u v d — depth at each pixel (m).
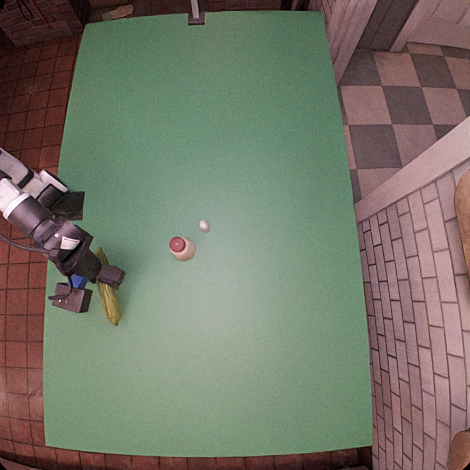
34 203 0.449
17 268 1.580
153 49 0.943
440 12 1.608
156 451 0.684
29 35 1.866
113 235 0.805
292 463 1.356
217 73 0.917
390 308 1.087
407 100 1.798
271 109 0.886
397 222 1.011
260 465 1.357
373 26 1.695
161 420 0.701
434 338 0.818
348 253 0.789
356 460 1.352
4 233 1.626
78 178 0.843
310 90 0.901
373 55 1.877
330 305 0.760
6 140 1.762
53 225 0.452
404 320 0.989
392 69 1.852
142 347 0.741
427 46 1.905
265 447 0.685
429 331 0.844
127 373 0.727
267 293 0.768
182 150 0.859
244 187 0.833
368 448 1.270
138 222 0.813
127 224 0.812
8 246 1.609
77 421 0.698
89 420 0.699
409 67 1.858
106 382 0.721
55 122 1.782
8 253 1.600
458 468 0.512
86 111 0.893
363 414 0.699
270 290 0.770
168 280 0.778
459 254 0.708
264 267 0.783
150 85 0.910
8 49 1.944
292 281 0.774
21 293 1.550
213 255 0.791
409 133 1.744
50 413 0.701
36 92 1.839
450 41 1.850
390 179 1.003
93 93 0.908
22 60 1.910
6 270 1.578
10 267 1.582
